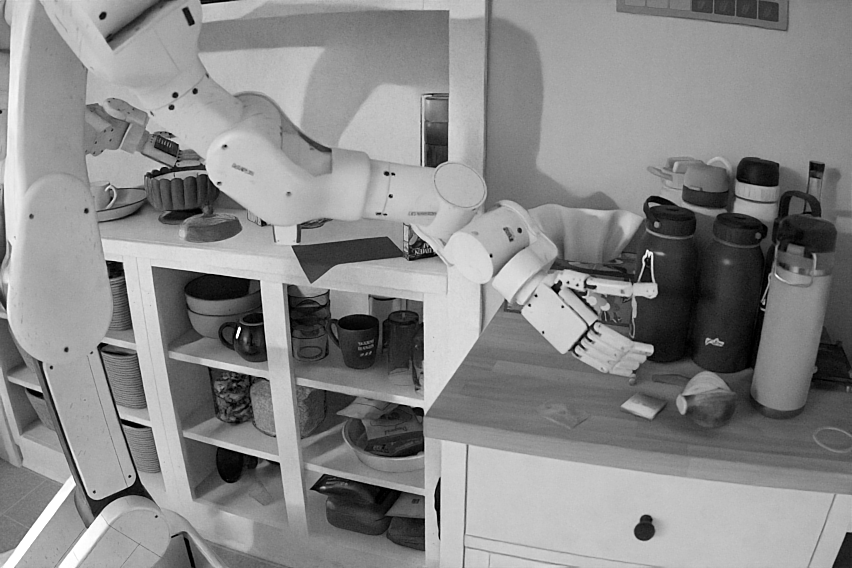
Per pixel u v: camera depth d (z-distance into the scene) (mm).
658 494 828
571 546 896
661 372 977
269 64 1628
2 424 2028
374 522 1687
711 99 1078
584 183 1198
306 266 1398
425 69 1517
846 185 1045
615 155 1164
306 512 1680
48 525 1083
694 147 1115
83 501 1074
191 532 1338
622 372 935
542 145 1198
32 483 2014
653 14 1053
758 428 827
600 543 880
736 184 1010
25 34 759
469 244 923
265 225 1638
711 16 1023
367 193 890
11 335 1919
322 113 1630
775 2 978
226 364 1616
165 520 1082
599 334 892
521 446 841
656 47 1078
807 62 1000
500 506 908
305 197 858
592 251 1136
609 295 1117
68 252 857
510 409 888
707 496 808
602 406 892
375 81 1563
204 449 1902
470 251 929
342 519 1711
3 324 1973
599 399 909
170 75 728
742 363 963
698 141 1109
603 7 1082
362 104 1592
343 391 1531
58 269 852
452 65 1180
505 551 934
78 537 1132
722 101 1072
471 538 944
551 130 1184
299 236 1484
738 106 1066
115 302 1712
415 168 927
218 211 1777
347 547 1672
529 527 905
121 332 1762
